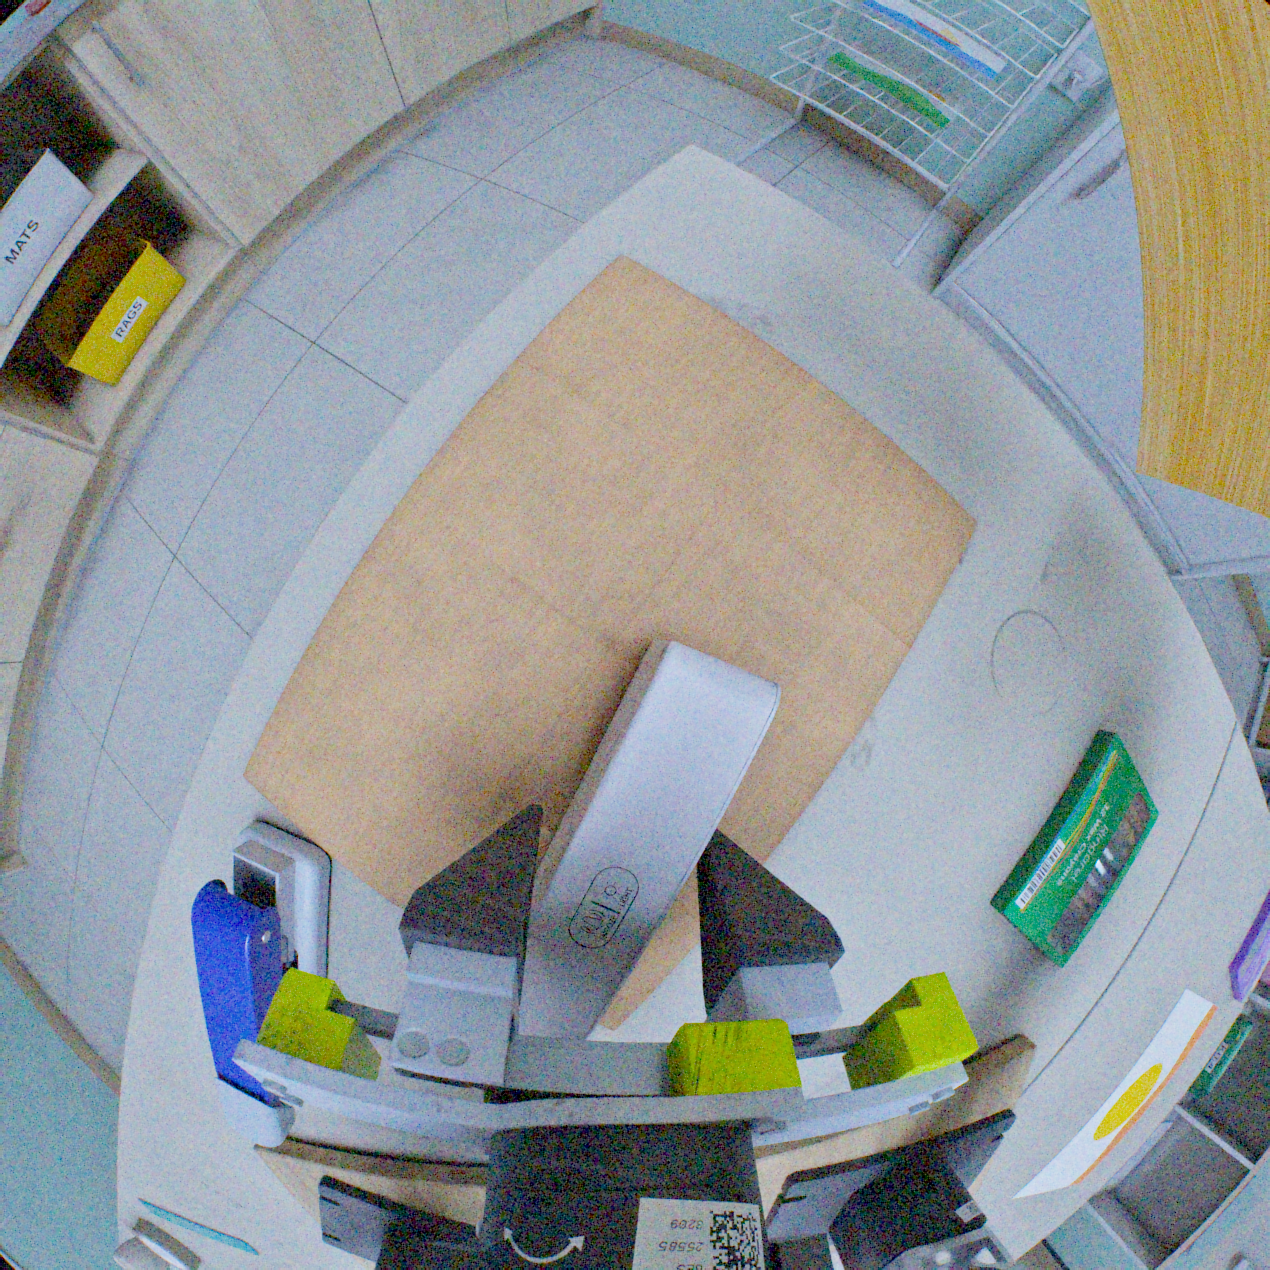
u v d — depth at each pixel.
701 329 0.193
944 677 0.207
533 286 0.192
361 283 0.882
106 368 0.616
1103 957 0.224
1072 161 0.436
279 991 0.078
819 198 0.963
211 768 0.182
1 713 0.620
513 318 0.191
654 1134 0.058
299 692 0.182
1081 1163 0.240
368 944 0.188
